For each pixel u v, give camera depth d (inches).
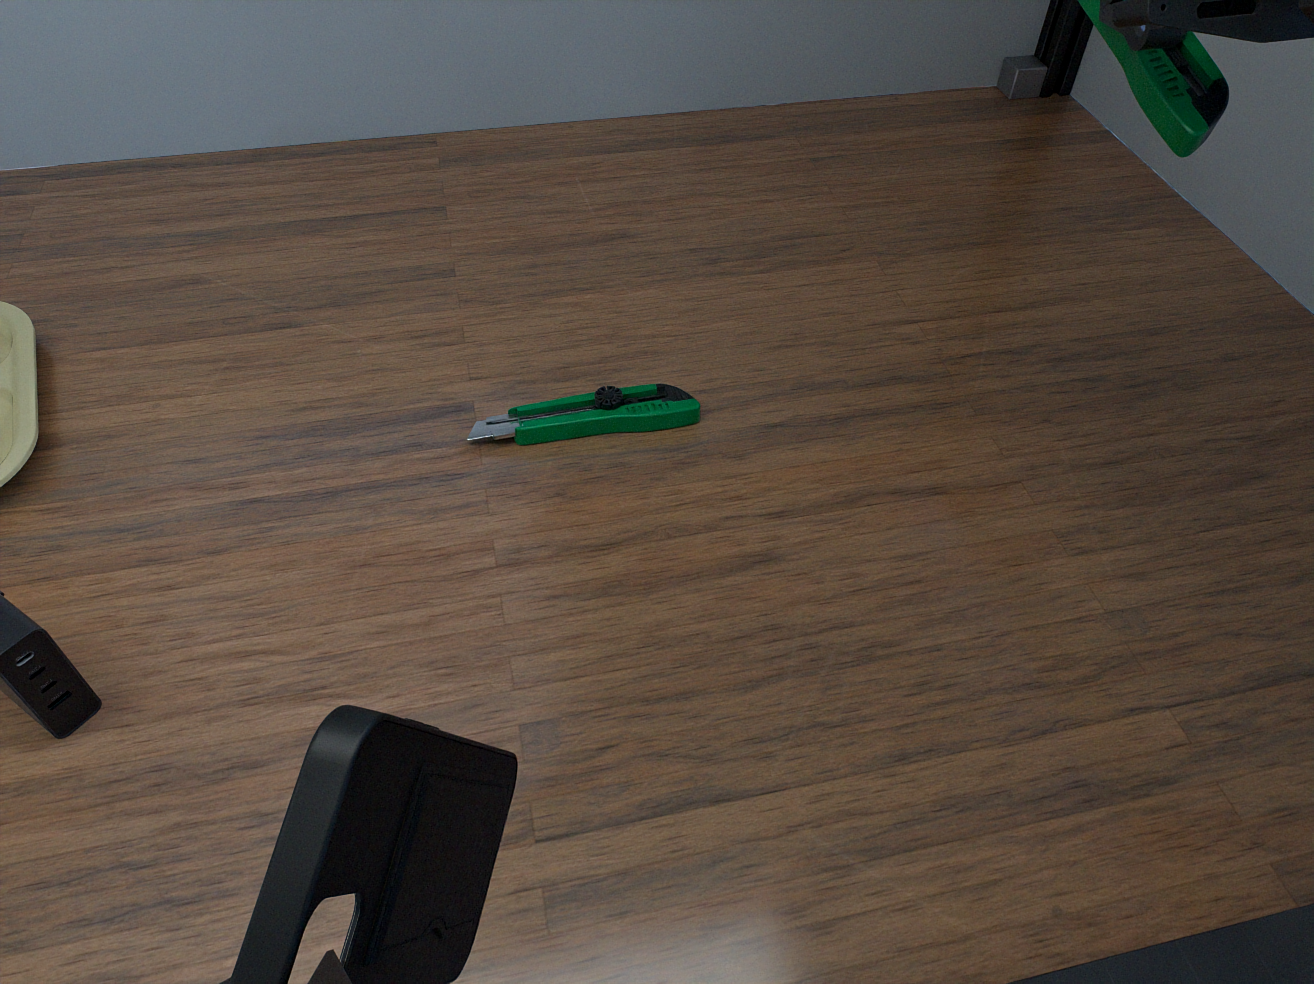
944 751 22.37
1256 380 31.75
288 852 7.92
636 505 27.32
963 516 27.35
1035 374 31.68
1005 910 19.96
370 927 9.23
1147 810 21.52
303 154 40.14
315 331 32.25
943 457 28.94
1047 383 31.38
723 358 31.83
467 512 26.99
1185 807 21.59
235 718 22.49
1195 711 23.26
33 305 32.82
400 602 24.85
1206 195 38.34
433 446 28.72
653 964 19.08
